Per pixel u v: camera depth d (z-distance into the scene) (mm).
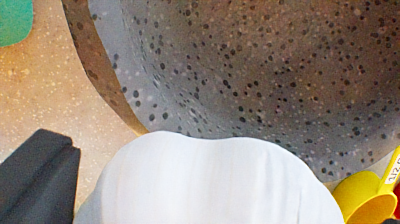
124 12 132
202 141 63
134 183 51
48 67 245
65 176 53
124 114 137
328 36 205
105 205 52
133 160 55
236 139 62
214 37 195
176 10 177
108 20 116
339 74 200
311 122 191
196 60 184
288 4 194
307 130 187
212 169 54
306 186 52
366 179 342
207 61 189
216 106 183
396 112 173
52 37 234
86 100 263
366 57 195
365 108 187
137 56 137
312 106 196
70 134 276
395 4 182
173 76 169
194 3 183
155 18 163
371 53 194
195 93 176
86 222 56
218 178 52
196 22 188
